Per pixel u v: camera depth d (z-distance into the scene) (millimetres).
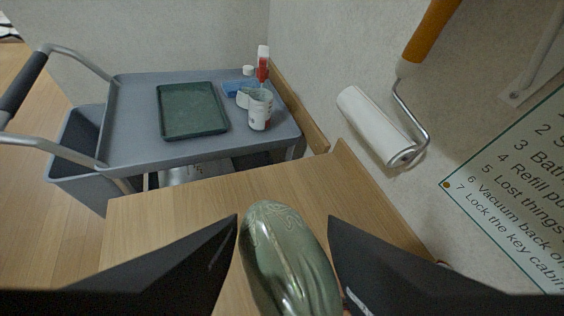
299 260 75
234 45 809
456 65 262
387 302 51
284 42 699
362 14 381
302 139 718
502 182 241
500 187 244
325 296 70
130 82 706
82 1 579
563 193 200
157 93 652
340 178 486
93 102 780
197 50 775
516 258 243
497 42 224
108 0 595
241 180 445
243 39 804
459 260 306
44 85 1807
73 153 428
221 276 74
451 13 229
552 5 186
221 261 74
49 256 1023
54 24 592
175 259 51
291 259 75
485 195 259
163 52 740
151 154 528
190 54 777
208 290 65
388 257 54
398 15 319
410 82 322
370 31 372
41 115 1587
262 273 76
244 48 831
